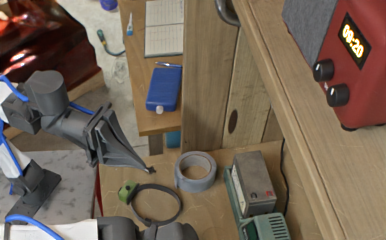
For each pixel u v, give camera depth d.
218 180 1.150
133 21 1.501
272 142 1.184
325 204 0.516
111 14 2.999
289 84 0.618
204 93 1.012
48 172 1.247
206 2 0.813
